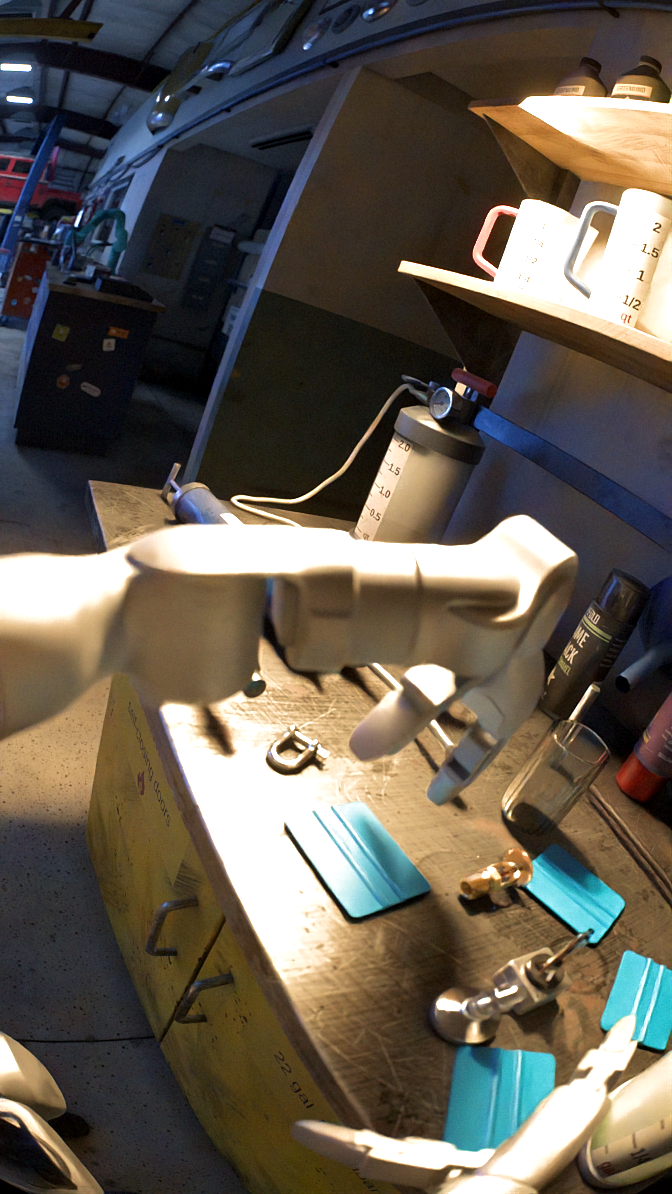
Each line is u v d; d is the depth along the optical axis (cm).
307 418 250.0
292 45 241.0
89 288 304.4
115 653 24.6
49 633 19.9
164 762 49.7
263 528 29.1
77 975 95.7
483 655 29.9
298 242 208.7
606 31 82.9
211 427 234.4
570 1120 15.2
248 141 414.8
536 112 69.8
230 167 487.1
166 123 478.1
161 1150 61.5
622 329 57.8
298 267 214.2
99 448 349.2
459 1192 11.3
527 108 69.7
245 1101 54.9
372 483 281.0
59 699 20.8
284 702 59.6
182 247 512.0
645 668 64.3
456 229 231.2
